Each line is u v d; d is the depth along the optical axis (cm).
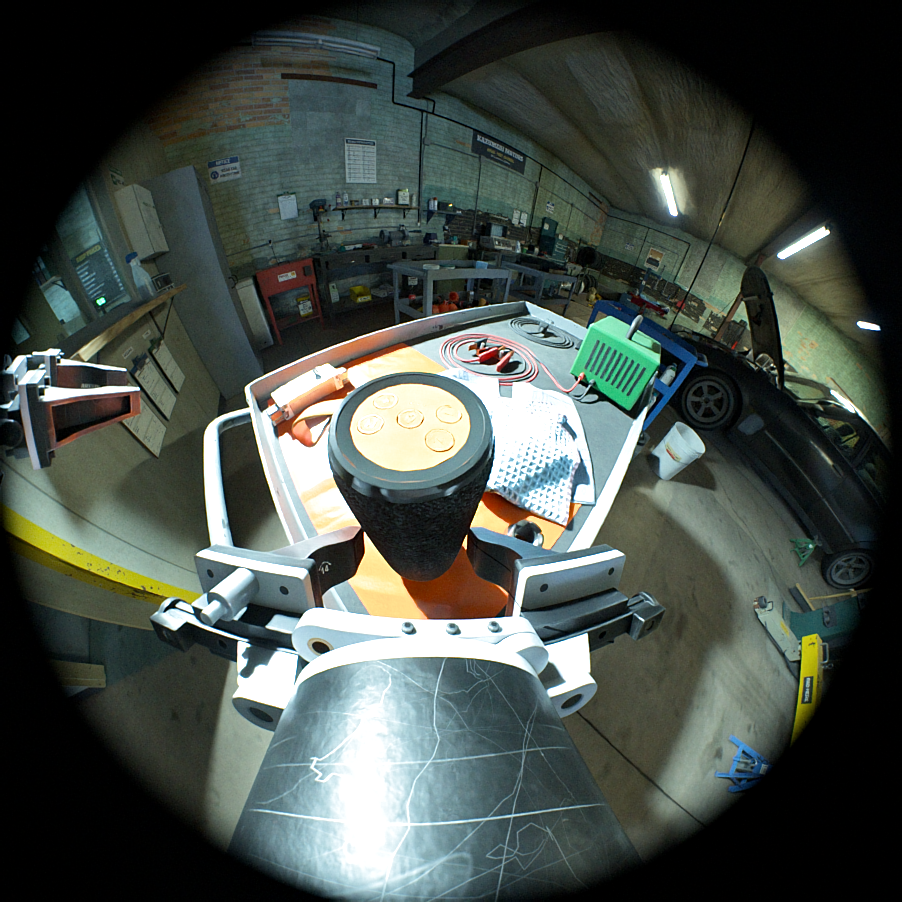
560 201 355.7
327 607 14.1
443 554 11.3
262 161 105.2
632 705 51.9
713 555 94.0
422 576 15.0
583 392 41.0
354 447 7.2
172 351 83.4
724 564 88.7
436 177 222.5
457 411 8.6
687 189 151.8
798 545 78.4
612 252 529.9
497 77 83.3
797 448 82.2
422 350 45.7
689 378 170.8
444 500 6.7
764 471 120.4
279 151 107.0
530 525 20.2
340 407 8.2
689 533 106.0
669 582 87.3
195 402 103.1
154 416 58.1
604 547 7.0
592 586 6.2
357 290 273.5
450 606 17.8
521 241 393.9
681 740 33.4
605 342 34.2
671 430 124.4
